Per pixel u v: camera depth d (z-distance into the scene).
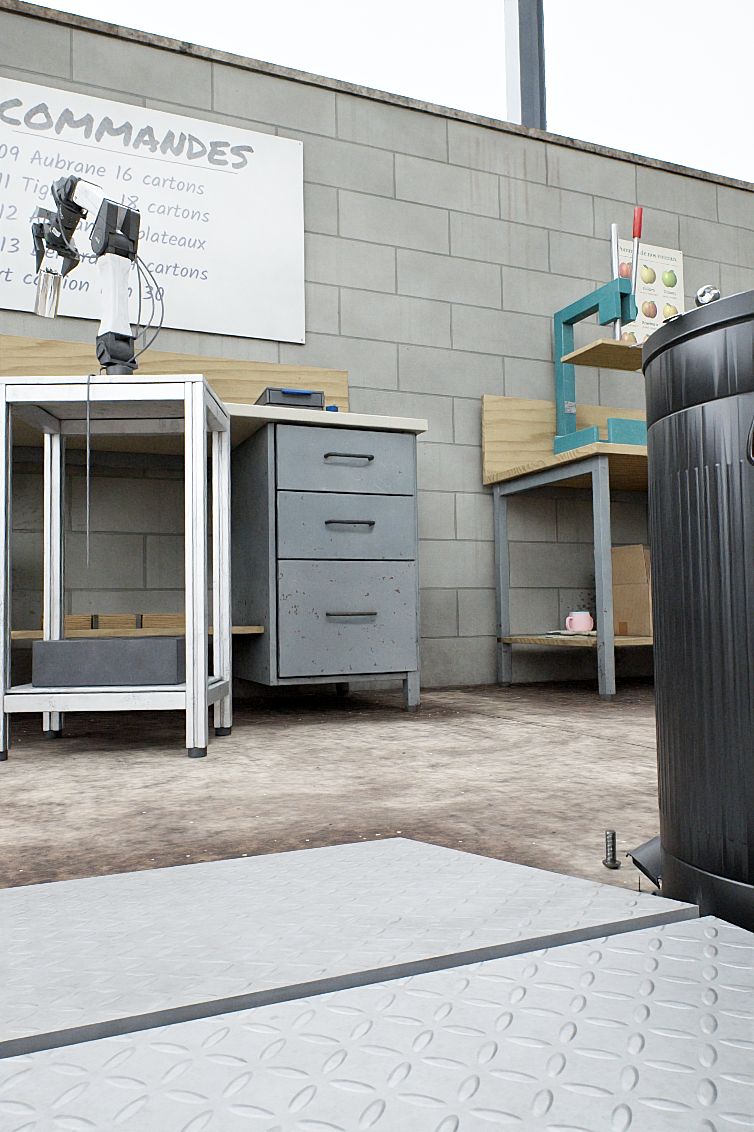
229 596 2.159
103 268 2.041
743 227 4.246
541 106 3.935
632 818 1.217
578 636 3.112
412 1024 0.451
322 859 0.978
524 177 3.739
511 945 0.566
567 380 3.588
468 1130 0.357
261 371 3.129
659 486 0.784
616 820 1.207
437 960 0.544
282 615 2.429
